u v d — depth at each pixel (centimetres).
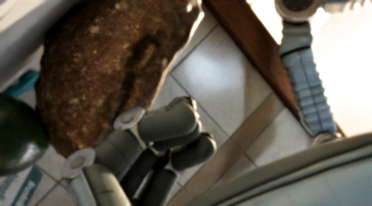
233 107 67.9
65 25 22.3
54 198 59.1
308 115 56.7
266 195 6.7
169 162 16.6
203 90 65.1
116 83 19.6
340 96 250.7
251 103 69.1
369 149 6.5
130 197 15.7
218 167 69.0
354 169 6.3
